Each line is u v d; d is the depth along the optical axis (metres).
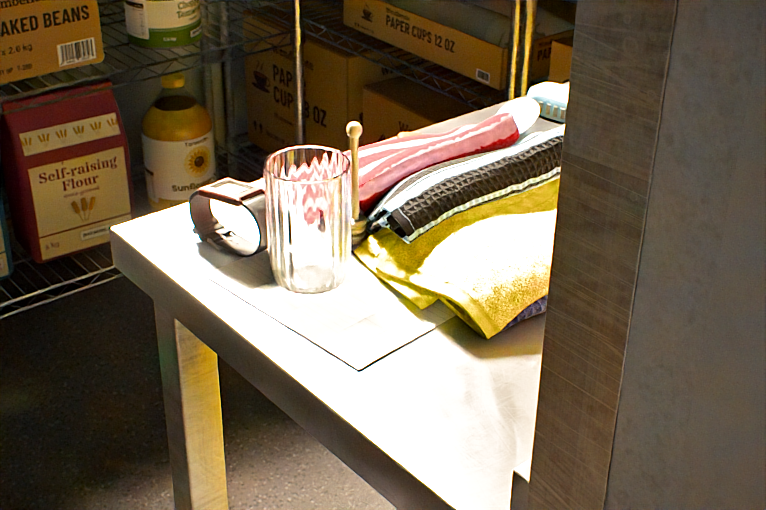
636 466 0.497
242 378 2.287
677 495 0.482
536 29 2.234
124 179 2.381
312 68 2.592
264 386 0.815
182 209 0.992
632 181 0.445
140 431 2.134
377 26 2.354
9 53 2.092
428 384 0.771
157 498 1.974
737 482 0.452
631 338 0.475
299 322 0.834
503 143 0.961
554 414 0.528
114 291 2.572
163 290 0.907
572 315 0.497
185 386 0.997
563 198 0.479
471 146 0.947
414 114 2.343
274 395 0.806
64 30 2.146
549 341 0.515
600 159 0.455
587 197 0.467
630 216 0.452
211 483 1.068
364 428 0.729
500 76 2.106
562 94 1.178
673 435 0.473
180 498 1.082
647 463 0.490
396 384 0.771
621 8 0.423
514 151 0.905
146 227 0.962
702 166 0.418
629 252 0.458
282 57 2.675
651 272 0.454
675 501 0.484
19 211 2.323
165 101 2.450
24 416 2.169
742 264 0.417
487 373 0.783
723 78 0.399
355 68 2.503
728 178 0.410
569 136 0.465
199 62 2.833
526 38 1.971
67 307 2.510
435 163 0.943
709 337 0.440
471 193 0.880
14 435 2.118
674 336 0.455
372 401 0.754
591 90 0.448
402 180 0.937
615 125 0.443
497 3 2.311
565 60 1.955
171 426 1.042
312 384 0.769
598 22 0.434
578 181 0.469
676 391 0.463
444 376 0.780
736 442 0.446
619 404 0.493
